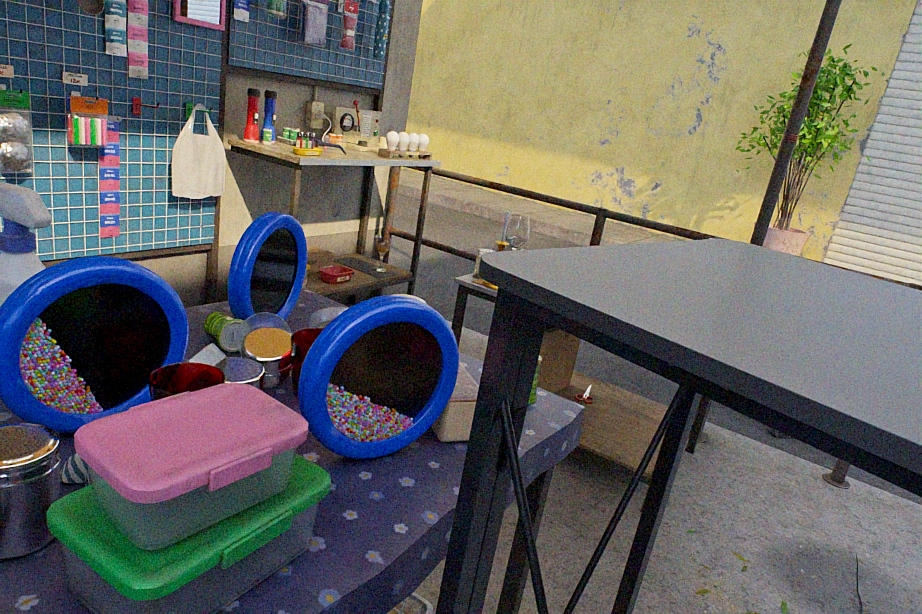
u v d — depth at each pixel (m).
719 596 1.755
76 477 0.624
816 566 1.956
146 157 2.263
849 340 0.455
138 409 0.516
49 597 0.497
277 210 2.896
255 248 0.945
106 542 0.462
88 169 2.112
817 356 0.405
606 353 3.461
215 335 0.950
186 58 2.272
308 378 0.662
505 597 1.085
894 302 0.615
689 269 0.604
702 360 0.373
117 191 2.207
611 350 0.442
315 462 0.727
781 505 2.261
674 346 0.386
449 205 7.045
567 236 6.323
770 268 0.681
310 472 0.582
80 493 0.504
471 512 0.567
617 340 0.437
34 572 0.517
